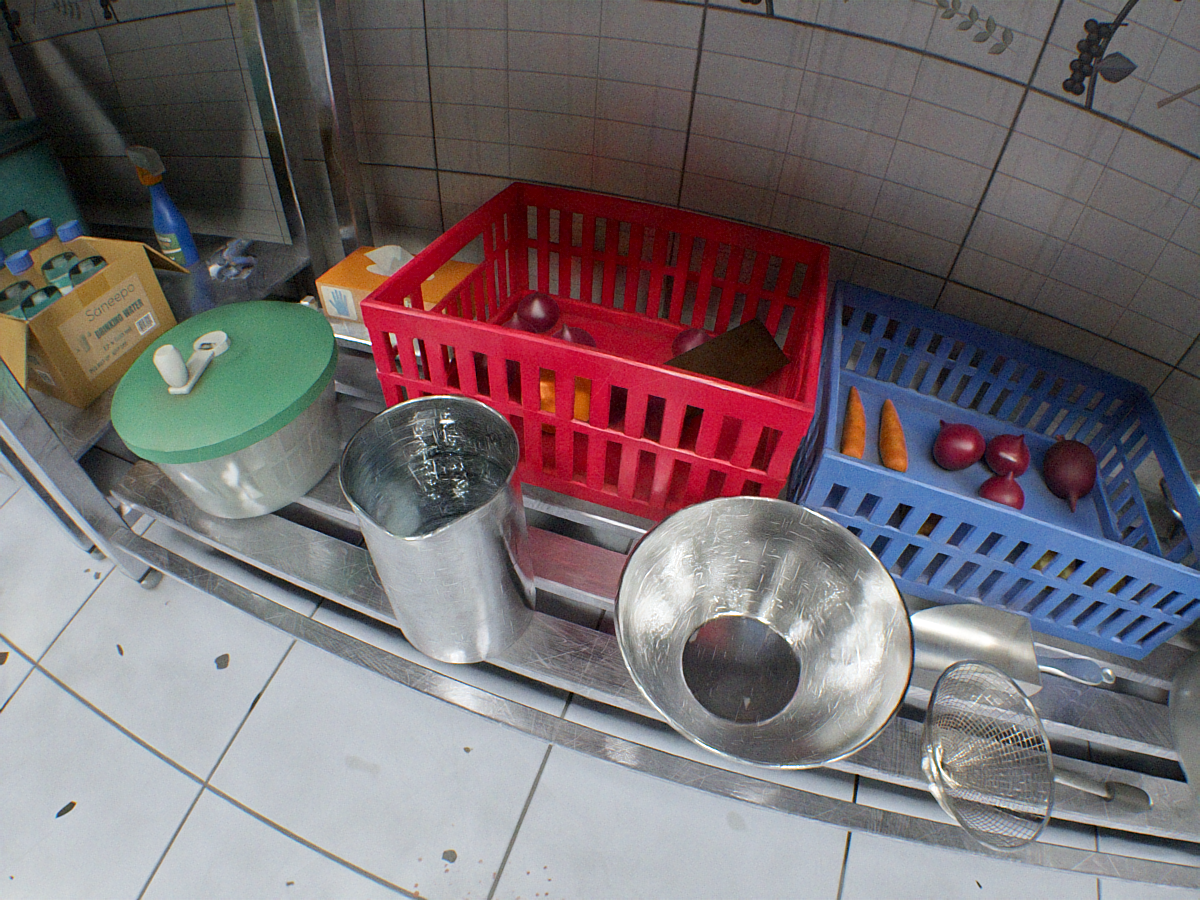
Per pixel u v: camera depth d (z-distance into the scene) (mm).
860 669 469
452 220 881
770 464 507
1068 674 486
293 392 502
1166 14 394
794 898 505
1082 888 499
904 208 667
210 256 918
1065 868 418
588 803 558
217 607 653
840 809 458
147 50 741
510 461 447
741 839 543
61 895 409
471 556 393
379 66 708
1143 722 492
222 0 659
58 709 533
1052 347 722
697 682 506
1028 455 667
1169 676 529
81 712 537
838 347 587
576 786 569
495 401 552
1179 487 527
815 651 516
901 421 751
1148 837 532
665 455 537
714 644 532
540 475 613
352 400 914
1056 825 549
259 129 827
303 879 474
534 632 529
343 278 786
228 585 546
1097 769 460
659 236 720
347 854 497
